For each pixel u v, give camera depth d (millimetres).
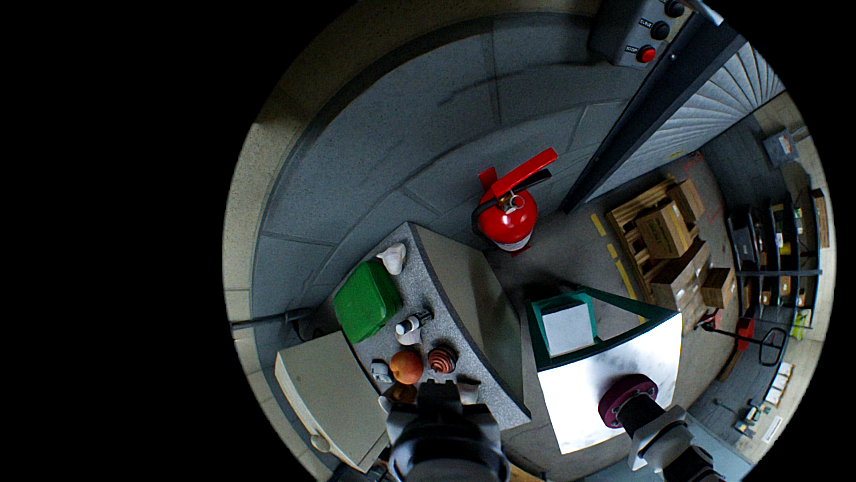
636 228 1207
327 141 74
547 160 248
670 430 141
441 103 148
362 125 99
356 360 296
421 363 307
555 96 223
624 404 282
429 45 63
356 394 219
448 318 340
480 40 83
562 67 158
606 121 363
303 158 56
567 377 328
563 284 1273
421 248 364
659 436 146
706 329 1049
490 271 1147
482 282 780
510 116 236
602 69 171
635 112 334
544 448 1168
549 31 88
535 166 253
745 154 770
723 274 819
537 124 288
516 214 362
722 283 776
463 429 60
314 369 135
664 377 341
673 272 1042
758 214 930
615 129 414
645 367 339
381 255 289
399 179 227
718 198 1474
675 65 124
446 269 455
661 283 1045
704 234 1403
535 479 932
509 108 216
